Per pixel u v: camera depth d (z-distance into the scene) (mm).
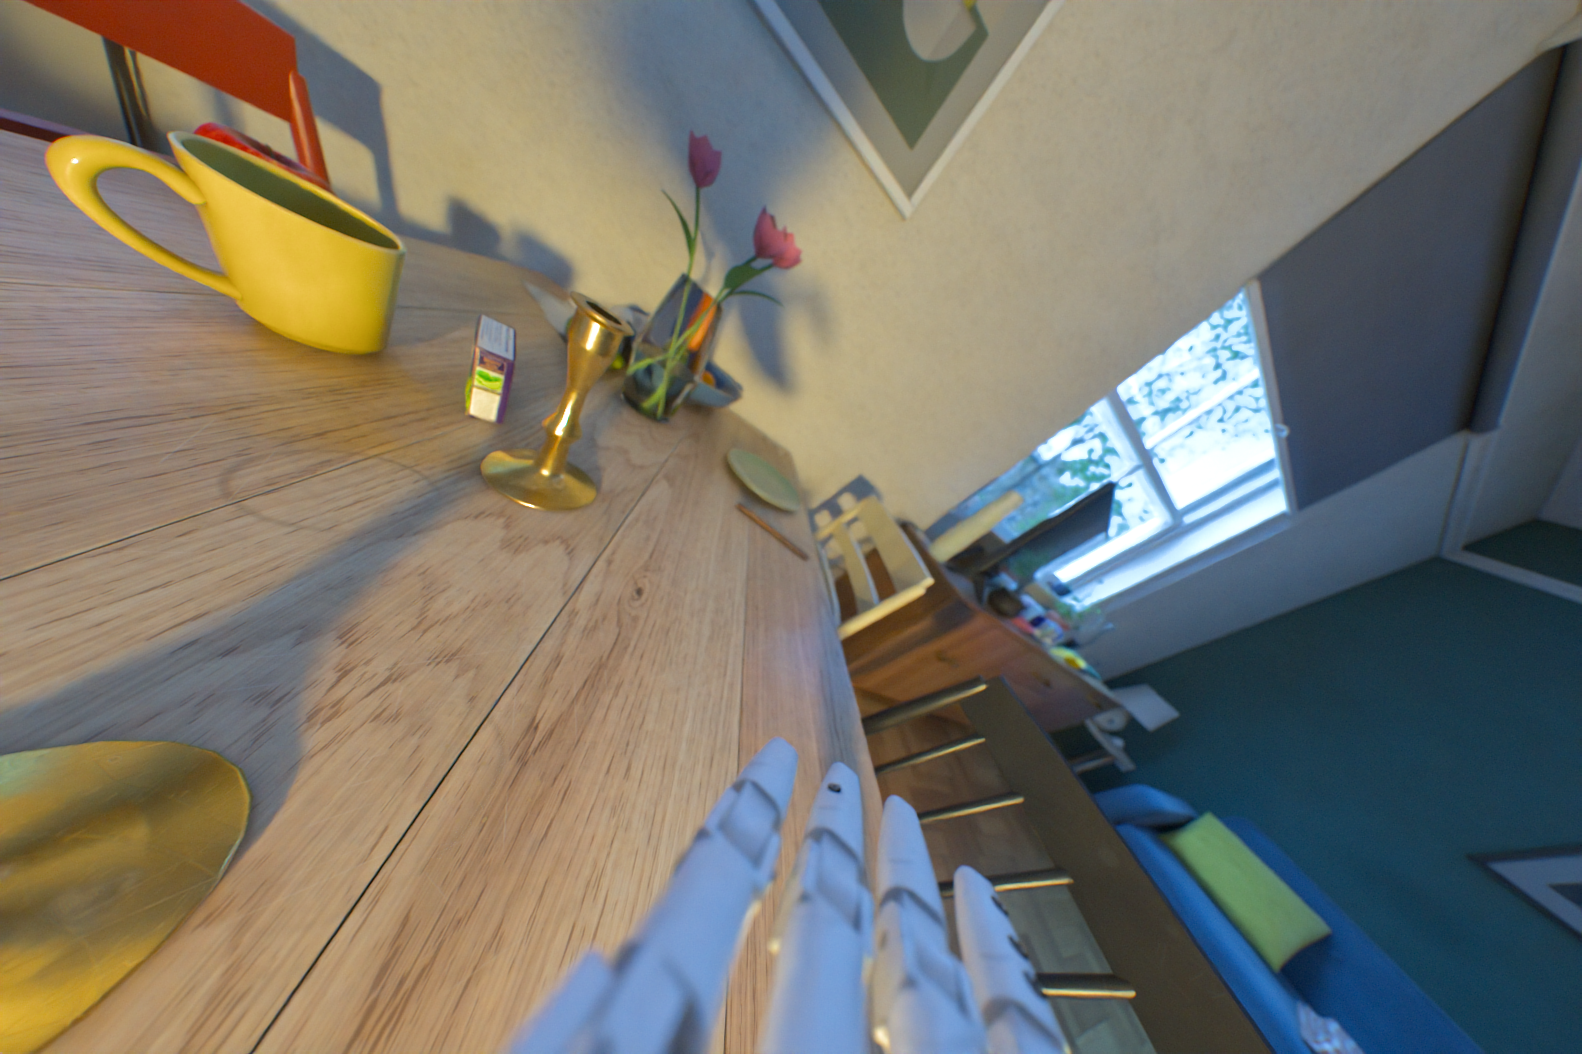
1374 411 1065
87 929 79
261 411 186
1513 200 744
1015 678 1268
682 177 651
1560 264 840
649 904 146
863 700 1501
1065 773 331
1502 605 1445
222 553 139
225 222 182
